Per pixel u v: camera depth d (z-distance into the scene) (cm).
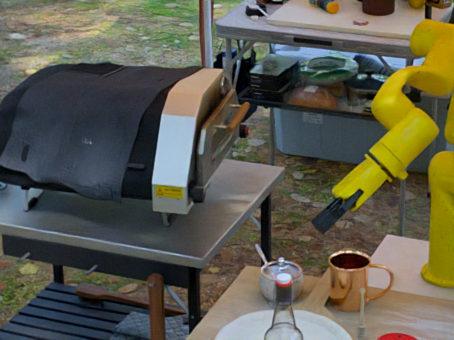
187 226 337.7
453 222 299.5
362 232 497.1
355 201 256.4
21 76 662.3
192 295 329.4
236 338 255.8
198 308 331.4
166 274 326.0
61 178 328.4
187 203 322.0
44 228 336.1
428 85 272.8
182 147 322.0
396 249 322.3
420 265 314.4
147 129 325.8
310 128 558.1
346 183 255.7
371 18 477.9
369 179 253.9
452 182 294.8
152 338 330.9
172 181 320.7
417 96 461.3
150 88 332.1
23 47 706.5
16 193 356.3
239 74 501.9
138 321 376.7
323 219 256.6
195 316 331.4
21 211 345.5
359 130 549.8
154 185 321.6
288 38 467.1
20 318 388.6
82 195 328.7
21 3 786.4
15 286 455.2
